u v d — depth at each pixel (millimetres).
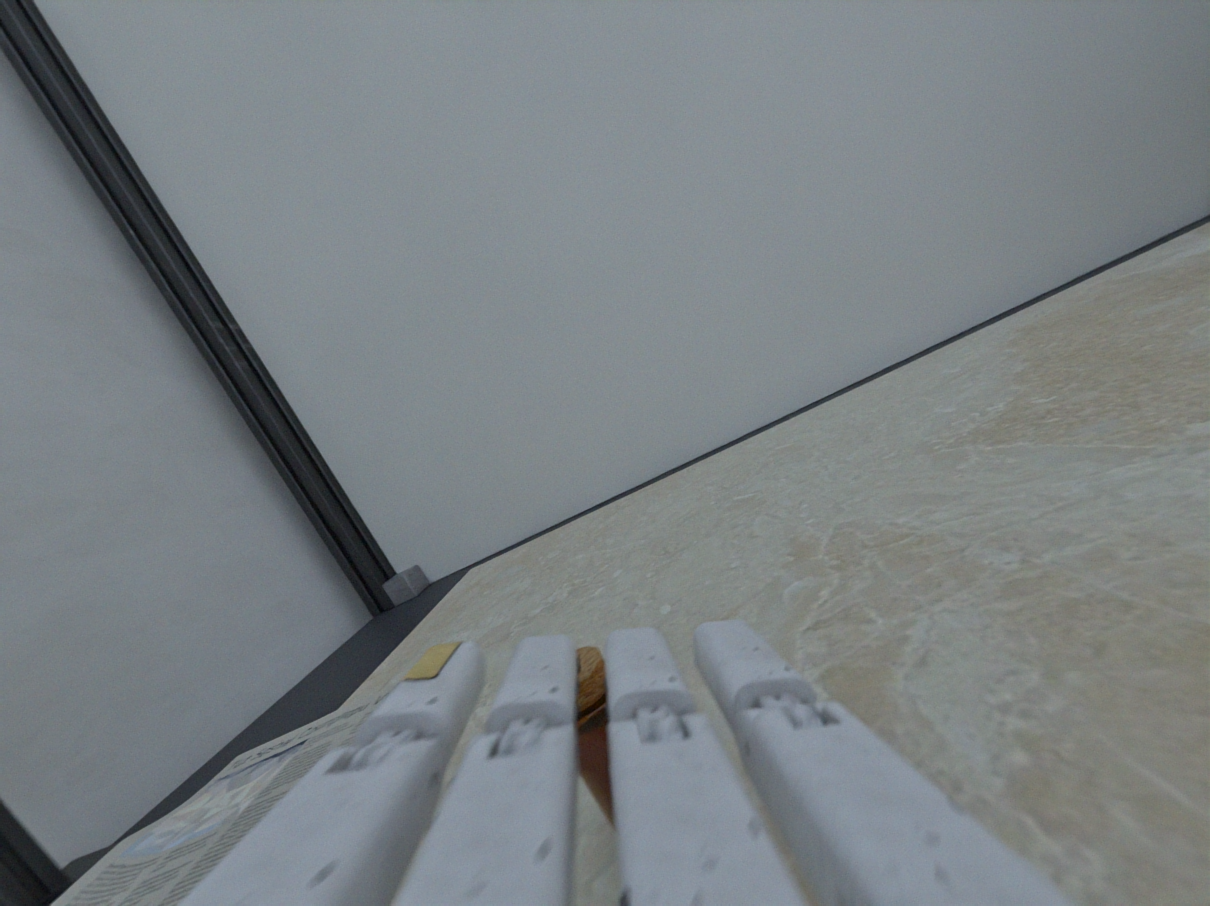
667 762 51
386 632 496
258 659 498
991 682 119
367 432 589
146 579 440
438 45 474
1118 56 405
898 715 123
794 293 484
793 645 167
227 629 484
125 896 239
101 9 510
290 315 565
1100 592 127
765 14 432
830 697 139
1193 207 423
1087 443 193
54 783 337
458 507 597
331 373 576
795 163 457
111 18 511
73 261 507
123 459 467
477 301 531
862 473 274
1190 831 78
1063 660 115
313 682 453
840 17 425
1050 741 100
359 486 609
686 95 455
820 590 189
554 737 58
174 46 509
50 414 430
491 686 255
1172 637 107
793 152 455
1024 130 426
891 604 162
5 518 374
